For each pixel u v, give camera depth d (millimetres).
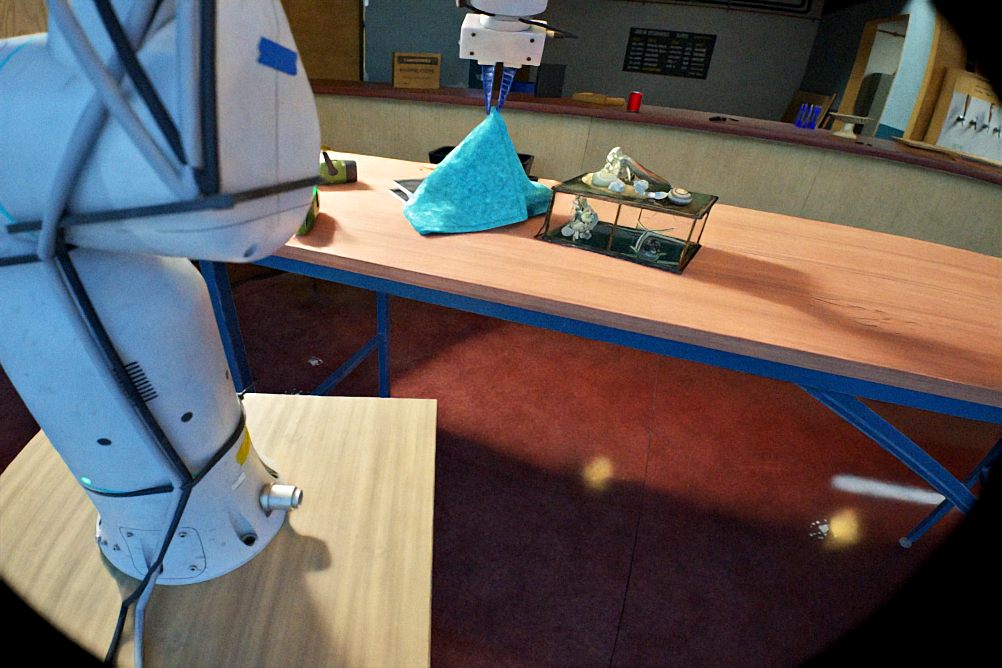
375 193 954
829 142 2262
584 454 1620
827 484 1501
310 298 2510
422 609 335
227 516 346
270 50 186
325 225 774
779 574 1198
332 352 2085
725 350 536
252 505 370
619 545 1298
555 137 2858
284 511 402
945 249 863
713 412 1841
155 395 264
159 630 297
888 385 492
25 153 160
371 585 350
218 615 316
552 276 642
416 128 3139
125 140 154
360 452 477
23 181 166
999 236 2200
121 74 143
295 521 399
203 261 799
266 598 333
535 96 3094
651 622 1085
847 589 1128
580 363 2106
